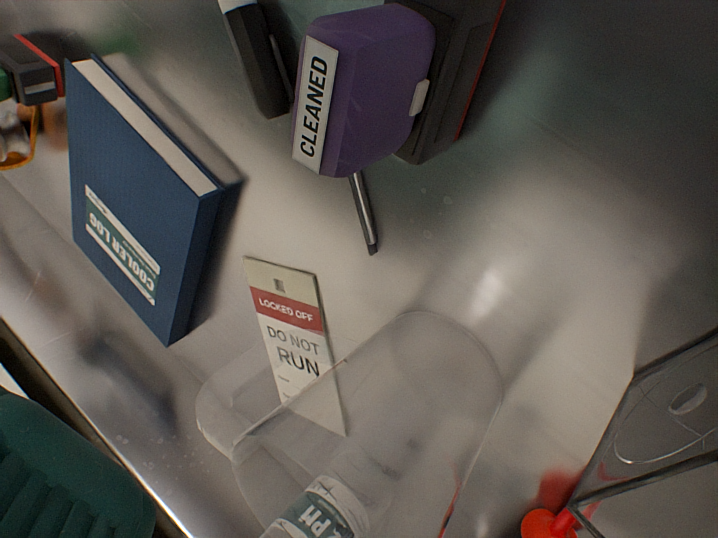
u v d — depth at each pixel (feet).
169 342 1.611
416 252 0.894
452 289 0.880
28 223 1.990
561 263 0.732
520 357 0.853
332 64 0.486
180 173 1.158
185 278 1.356
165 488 1.519
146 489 1.515
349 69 0.486
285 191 1.041
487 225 0.780
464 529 1.174
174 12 1.011
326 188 0.963
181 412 1.677
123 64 1.203
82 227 1.620
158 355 1.784
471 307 0.871
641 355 0.718
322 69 0.496
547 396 0.854
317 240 1.046
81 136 1.341
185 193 1.144
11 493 0.299
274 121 0.970
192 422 1.666
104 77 1.243
